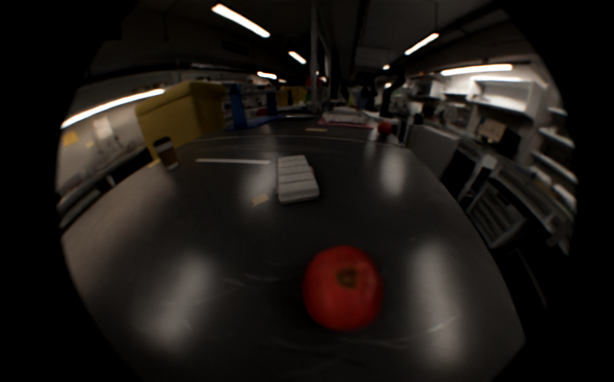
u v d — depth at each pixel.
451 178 1.937
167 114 0.725
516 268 0.483
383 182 0.260
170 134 0.830
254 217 0.185
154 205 0.188
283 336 0.077
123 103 0.698
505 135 0.753
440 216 0.180
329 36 2.807
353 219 0.185
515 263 0.525
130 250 0.101
